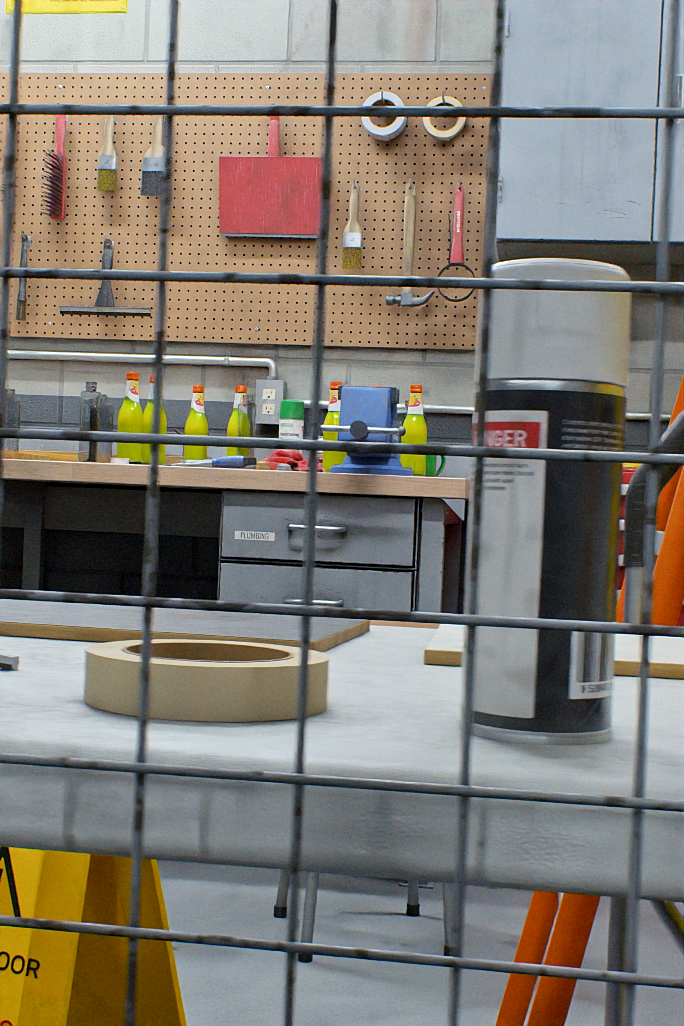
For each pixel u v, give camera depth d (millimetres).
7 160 453
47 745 544
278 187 3848
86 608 1049
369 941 2733
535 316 586
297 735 440
